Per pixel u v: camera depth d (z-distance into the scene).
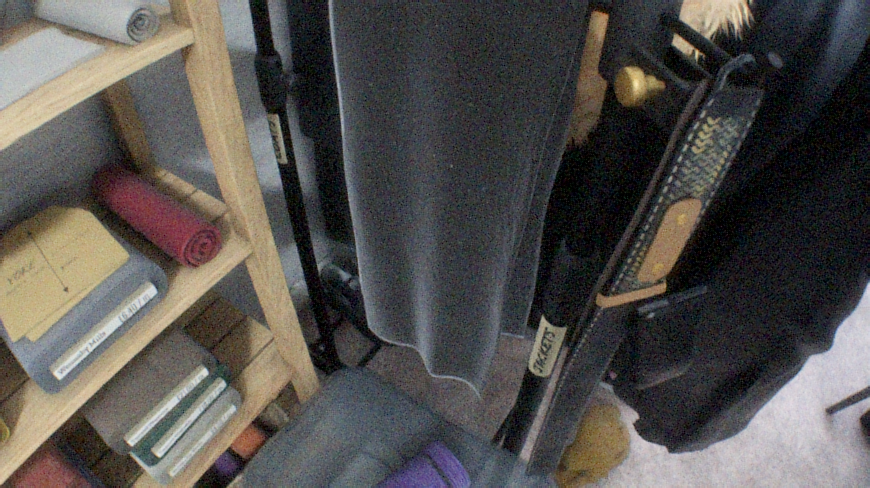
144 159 0.751
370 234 0.526
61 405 0.468
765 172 0.393
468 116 0.366
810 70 0.322
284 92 0.698
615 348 0.370
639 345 0.329
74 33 0.453
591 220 0.374
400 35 0.357
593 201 0.361
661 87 0.244
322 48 0.901
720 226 0.483
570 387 0.398
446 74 0.349
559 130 0.373
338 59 0.405
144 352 0.666
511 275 0.495
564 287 0.423
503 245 0.439
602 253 0.612
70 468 0.552
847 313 0.411
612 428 1.140
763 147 0.381
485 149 0.382
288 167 0.786
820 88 0.325
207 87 0.486
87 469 0.670
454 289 0.513
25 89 0.355
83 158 0.702
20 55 0.404
